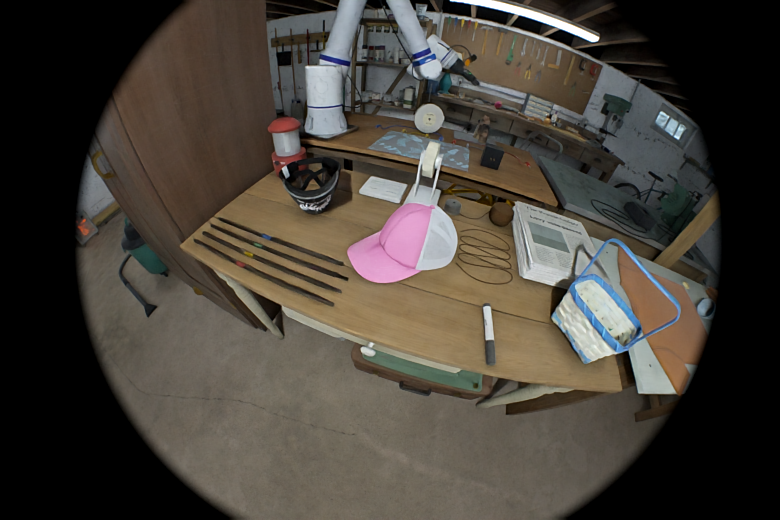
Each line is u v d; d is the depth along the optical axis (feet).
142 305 3.151
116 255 3.799
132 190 1.402
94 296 2.808
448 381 2.708
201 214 1.838
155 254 3.312
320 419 2.645
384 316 1.398
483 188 2.695
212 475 1.647
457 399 3.062
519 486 2.006
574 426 2.600
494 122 6.456
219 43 1.274
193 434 1.968
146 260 3.197
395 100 7.932
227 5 1.107
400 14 2.050
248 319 2.991
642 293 1.618
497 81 6.877
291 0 5.005
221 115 1.681
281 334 3.370
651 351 1.158
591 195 2.716
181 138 1.367
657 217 2.821
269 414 2.540
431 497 1.970
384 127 3.404
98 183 4.399
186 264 2.249
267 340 3.383
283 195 2.223
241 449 2.060
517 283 1.699
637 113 5.406
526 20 5.221
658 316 1.405
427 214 1.553
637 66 4.179
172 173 1.394
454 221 2.192
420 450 2.471
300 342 3.475
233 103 1.754
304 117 10.050
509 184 2.420
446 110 6.690
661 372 1.009
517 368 1.193
